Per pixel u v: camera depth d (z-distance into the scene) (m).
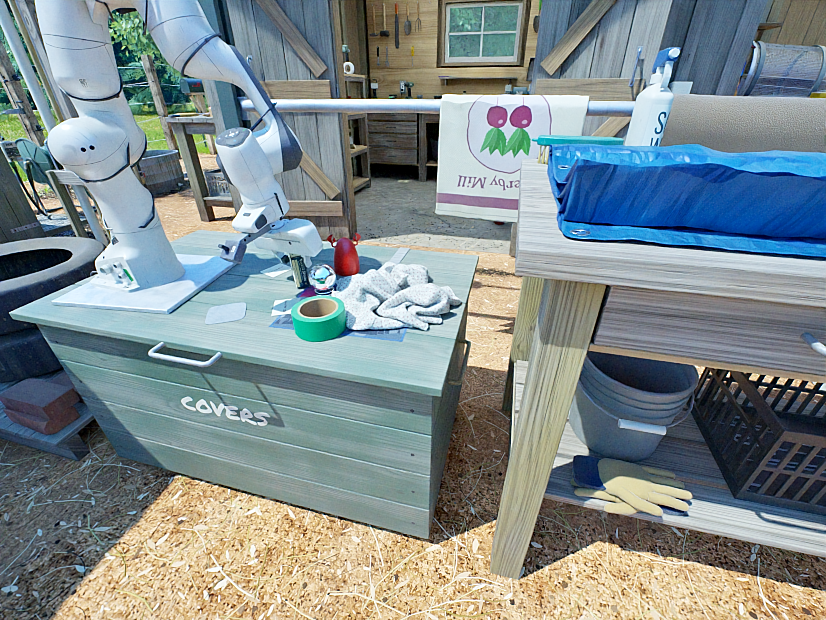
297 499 0.995
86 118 0.748
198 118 2.848
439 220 3.371
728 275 0.400
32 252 1.605
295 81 2.328
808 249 0.427
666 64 0.765
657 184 0.444
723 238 0.460
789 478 0.743
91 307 0.865
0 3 1.377
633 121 0.861
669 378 0.907
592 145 0.795
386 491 0.870
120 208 0.840
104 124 0.768
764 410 0.750
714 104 1.036
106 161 0.756
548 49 1.982
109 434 1.084
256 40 2.240
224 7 1.265
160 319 0.825
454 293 0.931
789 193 0.412
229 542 0.961
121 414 1.005
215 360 0.715
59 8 0.661
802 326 0.443
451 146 1.267
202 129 2.940
